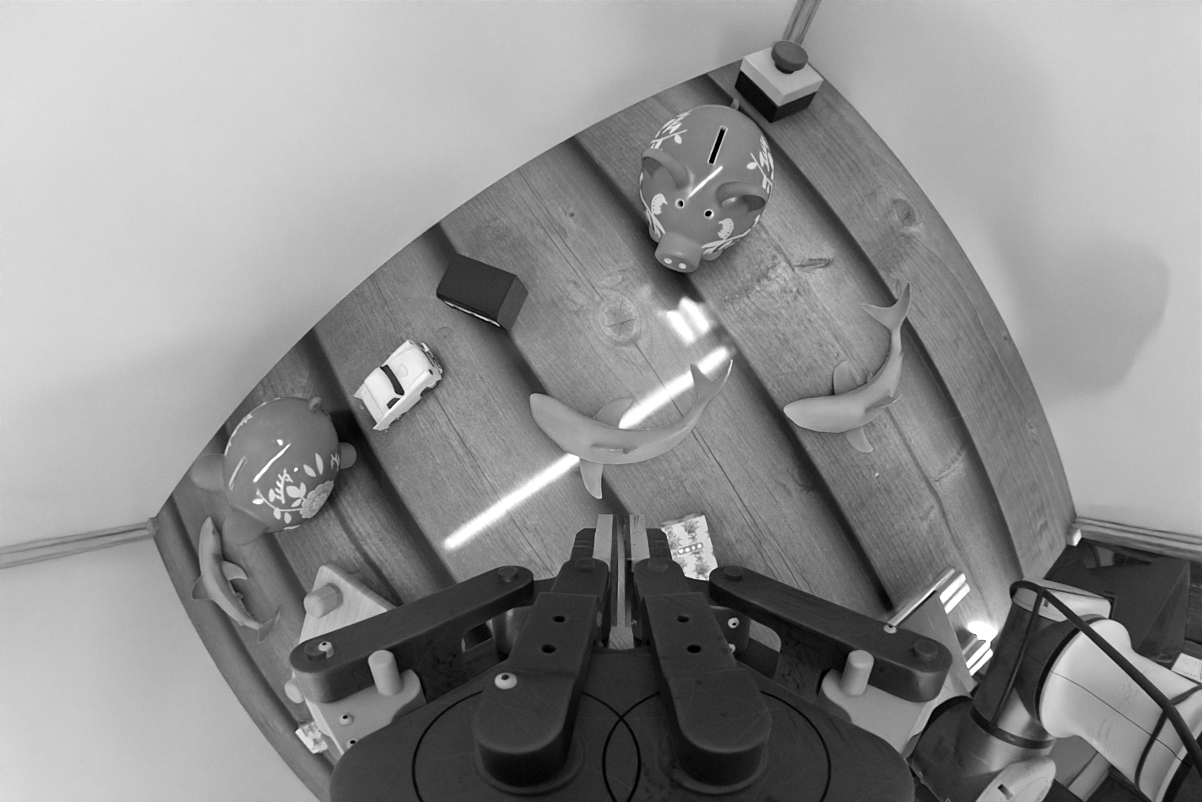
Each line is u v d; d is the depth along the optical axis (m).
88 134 0.074
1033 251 0.310
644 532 0.128
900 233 0.407
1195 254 0.125
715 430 0.399
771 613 0.082
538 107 0.338
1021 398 0.402
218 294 0.257
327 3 0.134
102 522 0.284
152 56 0.077
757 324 0.403
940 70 0.272
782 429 0.399
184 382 0.292
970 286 0.406
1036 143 0.232
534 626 0.069
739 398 0.400
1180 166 0.104
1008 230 0.327
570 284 0.403
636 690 0.061
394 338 0.401
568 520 0.396
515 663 0.059
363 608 0.342
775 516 0.397
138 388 0.239
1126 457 0.283
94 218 0.111
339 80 0.189
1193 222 0.115
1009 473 0.399
